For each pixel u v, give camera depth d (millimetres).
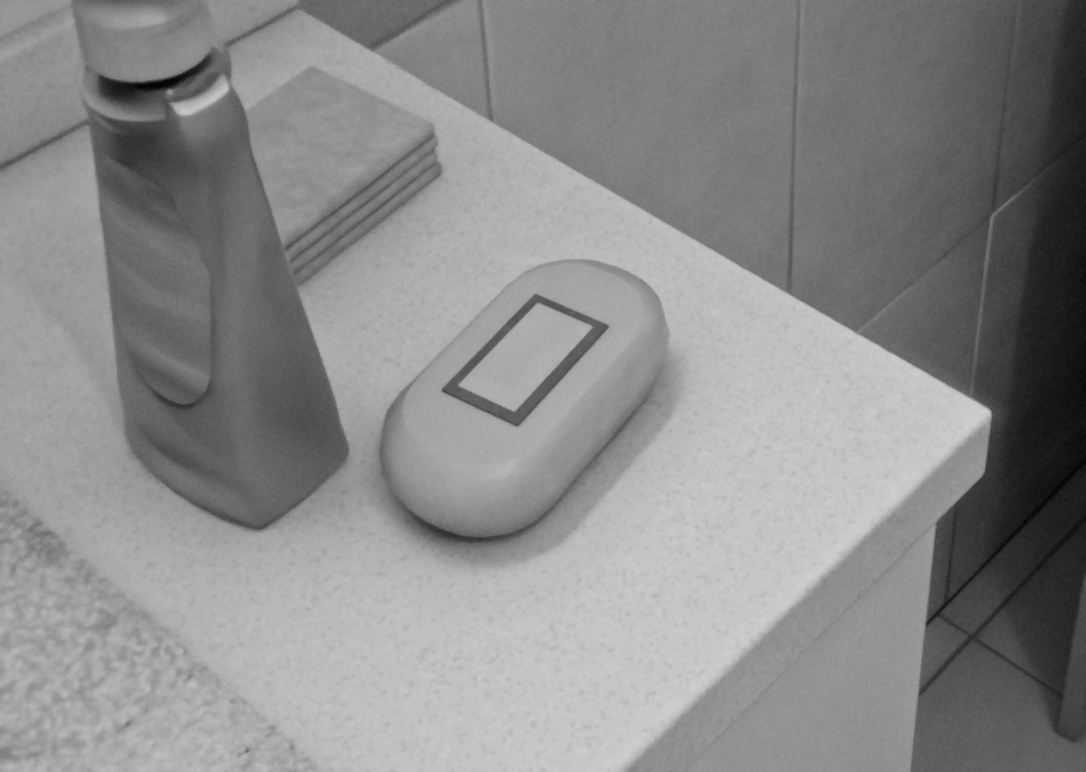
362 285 656
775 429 599
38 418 611
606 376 576
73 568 557
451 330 638
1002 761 1571
